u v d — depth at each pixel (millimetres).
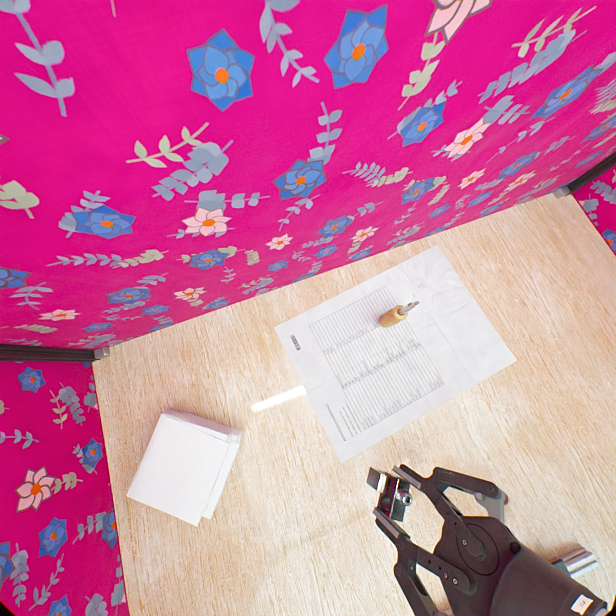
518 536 485
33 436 403
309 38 165
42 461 404
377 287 596
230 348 563
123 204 231
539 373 553
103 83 151
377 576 469
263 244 385
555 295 593
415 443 520
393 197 391
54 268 277
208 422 491
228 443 452
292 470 508
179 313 523
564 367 556
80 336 460
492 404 538
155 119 177
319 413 533
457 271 606
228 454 481
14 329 364
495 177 452
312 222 376
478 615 209
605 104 364
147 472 439
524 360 559
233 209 289
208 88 171
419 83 224
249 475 506
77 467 451
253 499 496
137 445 518
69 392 483
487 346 565
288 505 494
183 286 419
